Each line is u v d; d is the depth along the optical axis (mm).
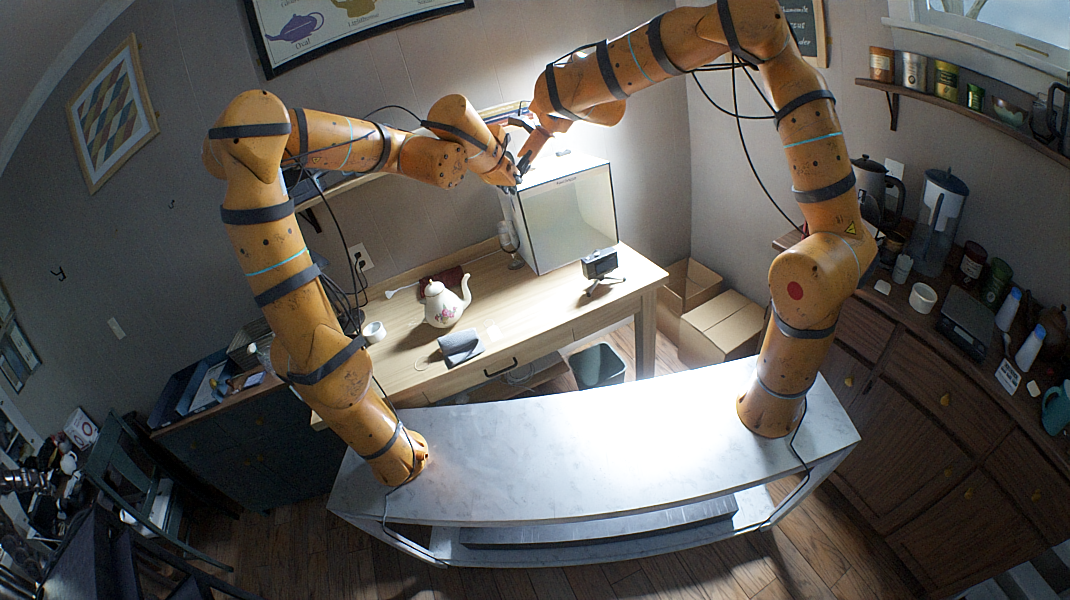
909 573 405
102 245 712
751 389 594
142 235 810
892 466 541
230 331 1146
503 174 827
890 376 548
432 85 1043
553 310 1012
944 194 412
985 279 361
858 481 672
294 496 1214
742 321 1358
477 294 1180
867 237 379
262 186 352
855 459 687
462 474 680
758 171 1205
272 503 1191
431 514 608
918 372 461
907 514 449
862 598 464
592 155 1385
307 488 1215
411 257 1322
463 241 1371
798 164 400
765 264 1361
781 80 363
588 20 1090
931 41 315
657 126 1419
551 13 1038
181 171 806
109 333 846
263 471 1084
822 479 576
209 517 1219
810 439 522
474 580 981
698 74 1260
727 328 1352
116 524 285
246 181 336
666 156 1514
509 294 1135
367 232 1208
